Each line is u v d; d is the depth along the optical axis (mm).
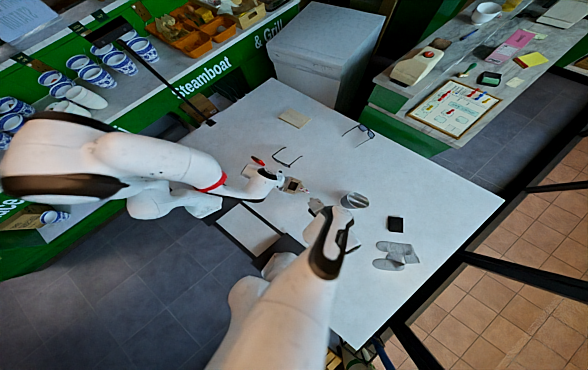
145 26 1098
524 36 753
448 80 811
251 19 1083
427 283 1251
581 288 705
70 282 1529
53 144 213
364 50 1017
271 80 1076
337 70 927
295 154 917
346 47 915
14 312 1494
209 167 326
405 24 1609
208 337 1327
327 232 279
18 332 1445
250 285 405
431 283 1226
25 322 1463
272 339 138
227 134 987
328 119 963
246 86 1519
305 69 1031
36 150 203
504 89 786
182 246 1543
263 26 1149
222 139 980
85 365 1338
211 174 337
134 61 1096
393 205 802
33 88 1011
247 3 1107
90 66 974
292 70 1101
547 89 1702
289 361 126
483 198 779
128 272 1515
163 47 1112
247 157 934
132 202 461
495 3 688
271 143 947
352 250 397
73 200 229
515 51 756
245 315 319
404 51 1805
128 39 1011
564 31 852
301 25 991
